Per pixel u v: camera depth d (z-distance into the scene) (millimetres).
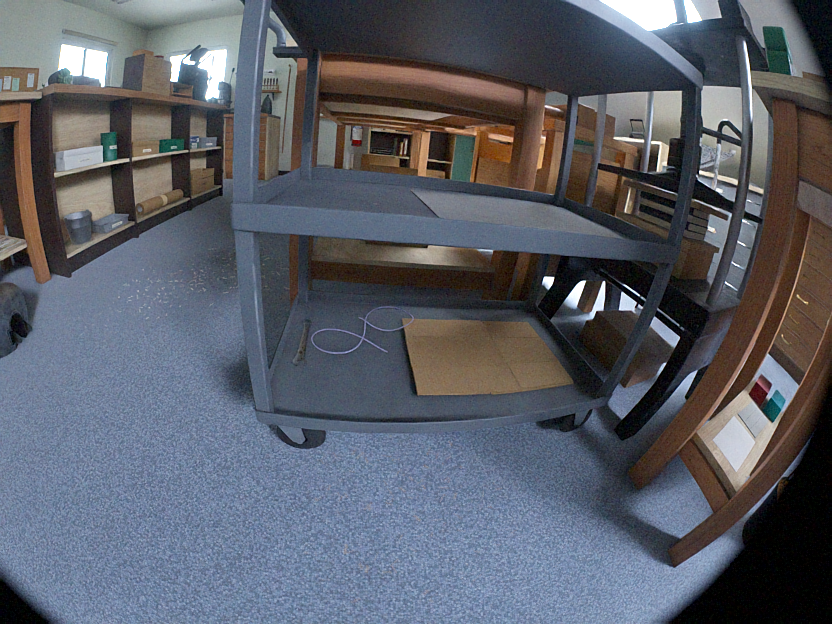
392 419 482
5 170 792
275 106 4048
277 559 287
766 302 151
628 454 416
